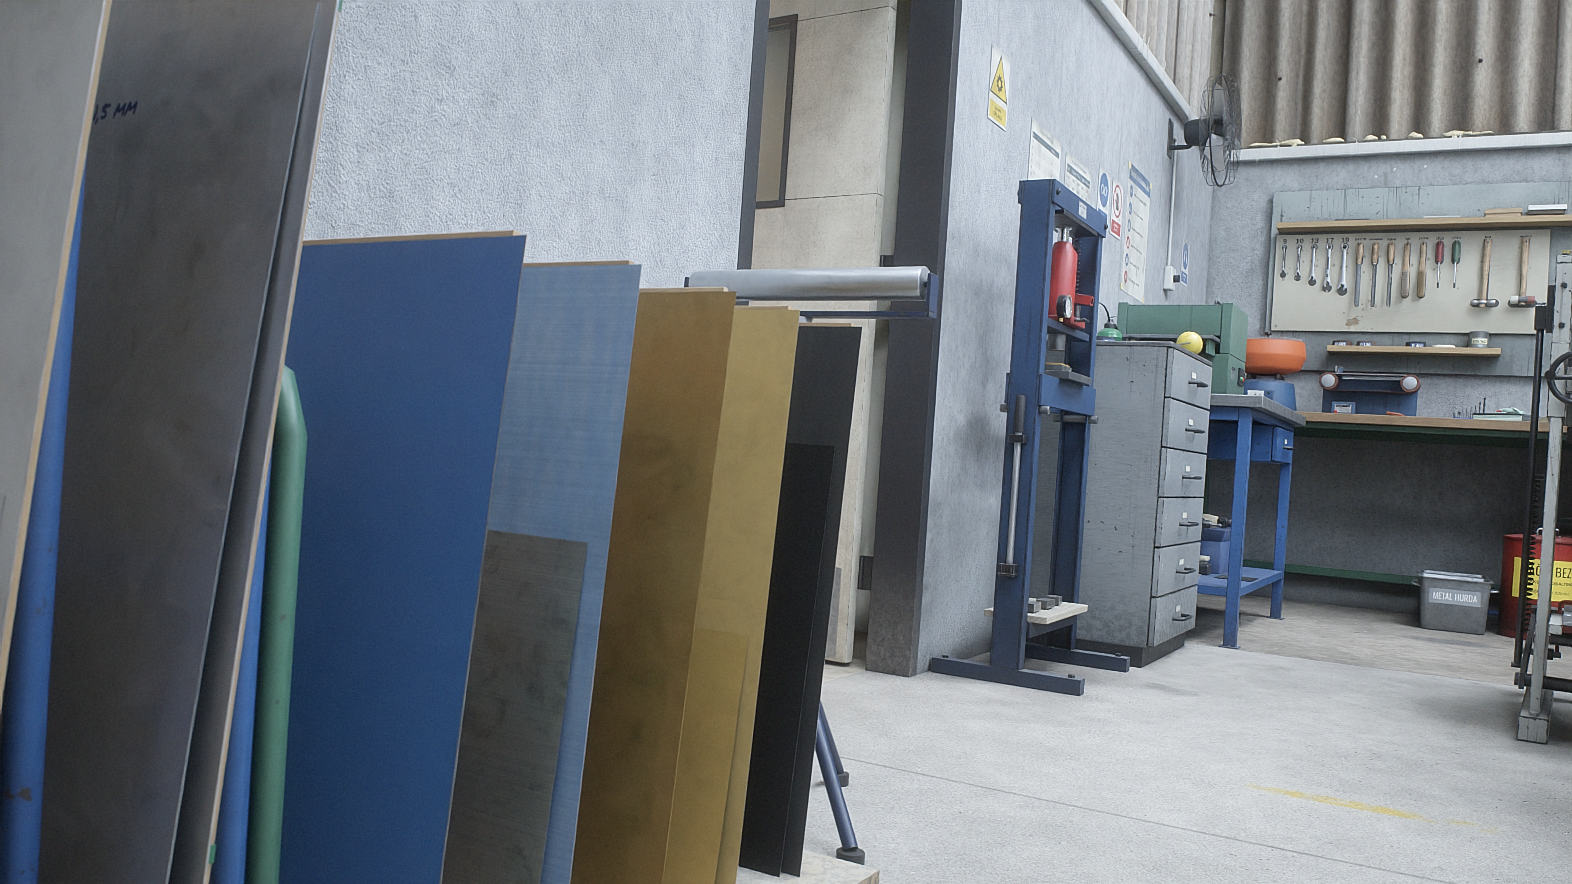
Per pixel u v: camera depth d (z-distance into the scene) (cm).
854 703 269.5
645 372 124.5
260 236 77.3
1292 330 577.8
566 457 108.9
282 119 78.1
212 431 76.7
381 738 95.5
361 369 102.3
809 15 328.2
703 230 215.0
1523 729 274.2
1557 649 313.8
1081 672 331.2
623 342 107.2
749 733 129.7
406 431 98.6
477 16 164.5
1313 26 587.9
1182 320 421.8
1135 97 465.4
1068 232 327.0
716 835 128.8
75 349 86.3
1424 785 227.2
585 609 105.8
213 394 77.2
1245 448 398.9
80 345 86.1
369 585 98.4
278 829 87.5
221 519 74.9
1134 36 444.9
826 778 167.5
